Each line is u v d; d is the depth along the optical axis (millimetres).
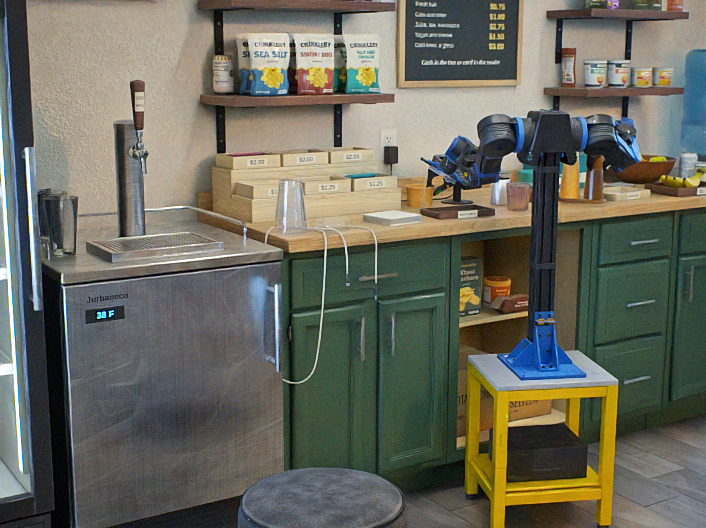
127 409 2703
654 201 3655
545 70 4092
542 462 3149
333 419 3130
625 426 3956
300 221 3203
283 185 3206
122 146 2898
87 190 3202
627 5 4266
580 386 3056
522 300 3729
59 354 2648
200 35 3313
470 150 3311
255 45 3206
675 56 4462
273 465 2969
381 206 3404
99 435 2674
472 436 3339
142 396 2719
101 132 3195
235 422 2880
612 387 3074
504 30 3931
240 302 2826
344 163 3468
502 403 3025
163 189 3333
